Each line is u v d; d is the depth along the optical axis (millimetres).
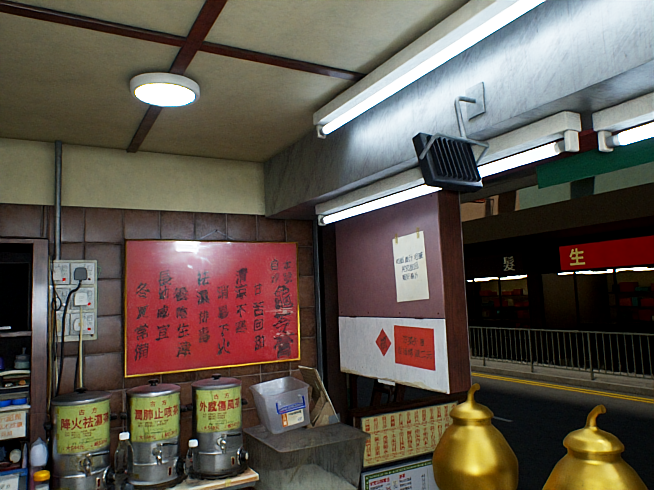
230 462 1995
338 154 1941
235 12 1235
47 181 2129
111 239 2223
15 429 1800
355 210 1995
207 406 1992
